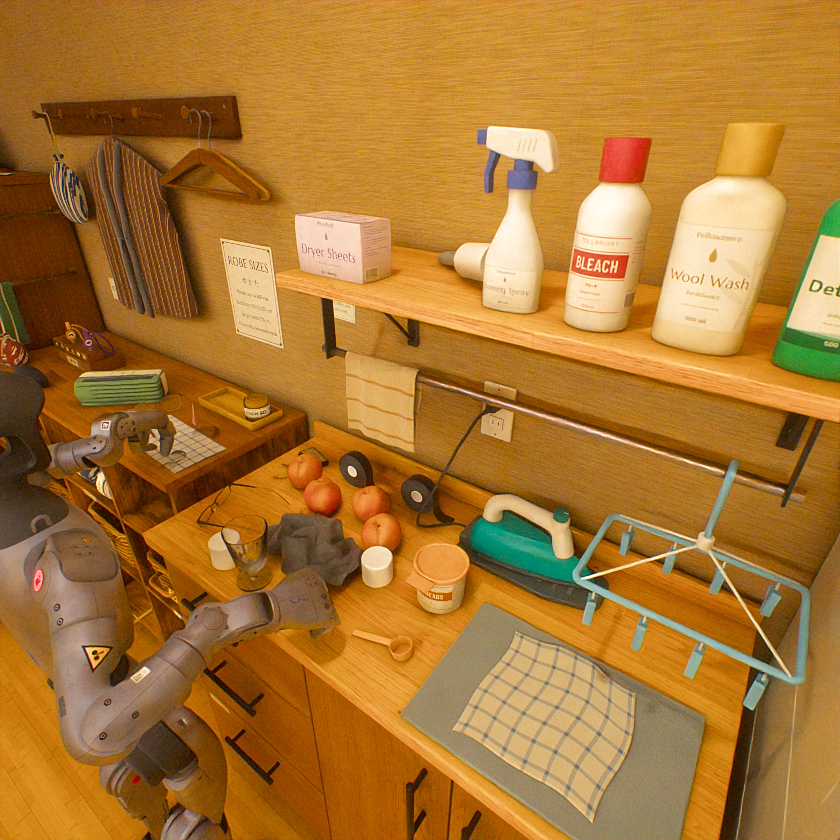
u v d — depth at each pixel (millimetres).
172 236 1360
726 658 818
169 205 1413
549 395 948
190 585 1071
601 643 840
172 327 1671
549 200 809
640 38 661
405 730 714
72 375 1605
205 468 1189
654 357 519
